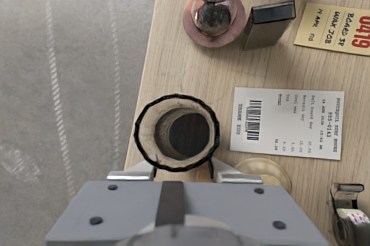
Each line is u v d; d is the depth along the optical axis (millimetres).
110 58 1433
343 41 424
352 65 424
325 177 418
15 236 1421
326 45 425
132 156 443
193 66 443
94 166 1409
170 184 199
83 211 170
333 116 419
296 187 421
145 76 449
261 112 428
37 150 1437
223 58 440
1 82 1471
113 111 1417
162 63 448
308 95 424
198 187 202
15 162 1443
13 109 1459
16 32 1479
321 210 416
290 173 422
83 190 194
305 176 421
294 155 420
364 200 413
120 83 1422
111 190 195
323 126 419
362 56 424
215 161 276
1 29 1486
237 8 427
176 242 97
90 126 1423
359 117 419
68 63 1449
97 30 1446
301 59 430
